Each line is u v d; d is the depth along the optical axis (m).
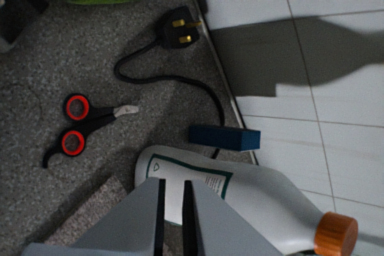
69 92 0.349
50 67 0.331
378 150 0.416
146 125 0.425
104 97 0.379
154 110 0.432
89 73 0.363
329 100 0.424
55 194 0.347
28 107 0.319
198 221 0.074
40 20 0.317
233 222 0.074
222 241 0.065
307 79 0.428
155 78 0.420
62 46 0.337
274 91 0.478
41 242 0.333
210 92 0.495
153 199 0.083
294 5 0.375
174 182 0.359
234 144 0.419
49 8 0.321
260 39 0.438
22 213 0.322
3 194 0.307
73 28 0.343
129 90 0.402
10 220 0.314
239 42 0.465
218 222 0.073
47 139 0.336
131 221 0.070
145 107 0.421
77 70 0.352
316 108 0.446
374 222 0.497
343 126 0.433
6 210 0.310
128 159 0.411
